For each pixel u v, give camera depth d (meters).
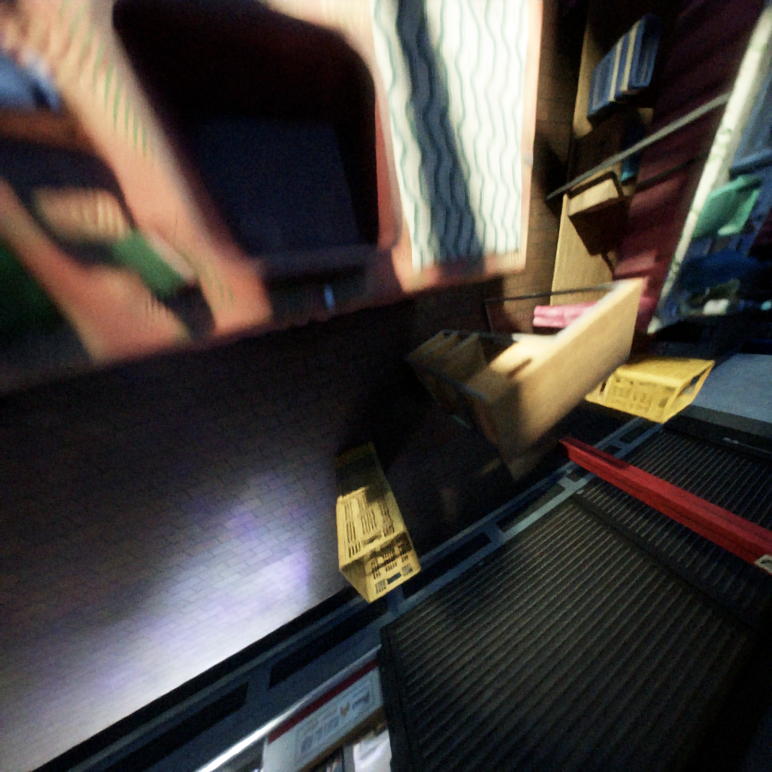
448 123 0.429
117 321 0.351
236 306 0.409
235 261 0.289
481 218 0.536
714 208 0.975
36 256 0.293
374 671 2.184
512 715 1.724
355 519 1.112
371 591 1.185
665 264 1.719
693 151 1.426
